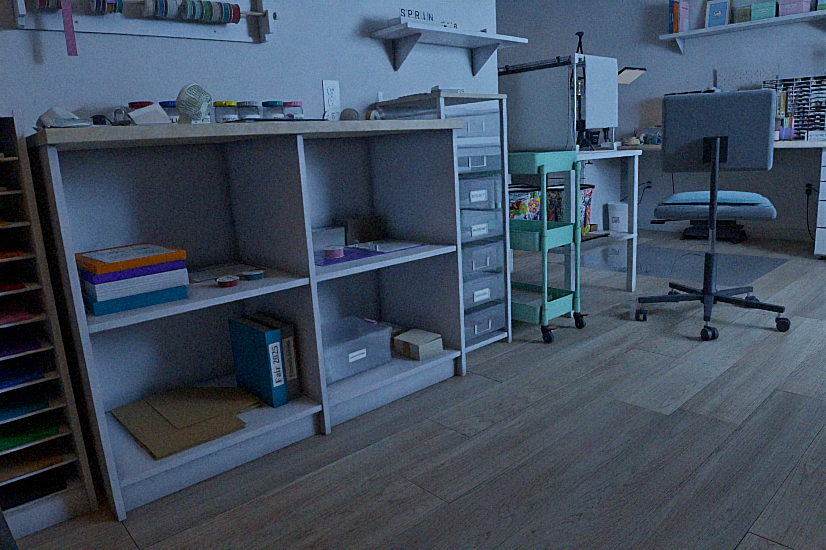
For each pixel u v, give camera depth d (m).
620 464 1.453
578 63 2.814
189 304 1.381
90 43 1.559
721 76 4.380
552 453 1.528
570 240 2.448
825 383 1.825
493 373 2.092
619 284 3.254
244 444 1.554
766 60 4.144
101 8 1.535
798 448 1.460
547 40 5.489
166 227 1.757
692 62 4.543
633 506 1.280
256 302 1.885
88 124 1.262
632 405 1.773
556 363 2.151
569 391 1.904
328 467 1.522
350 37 2.130
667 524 1.210
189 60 1.749
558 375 2.039
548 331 2.366
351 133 1.759
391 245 2.022
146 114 1.276
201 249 1.841
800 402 1.711
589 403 1.807
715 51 4.397
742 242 4.286
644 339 2.348
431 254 1.907
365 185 2.249
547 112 2.701
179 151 1.755
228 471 1.524
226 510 1.351
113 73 1.610
